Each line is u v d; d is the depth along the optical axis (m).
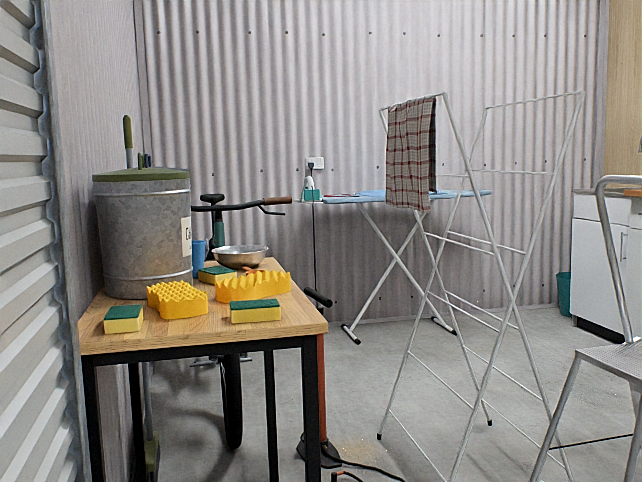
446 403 2.793
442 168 4.139
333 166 3.980
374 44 3.928
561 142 4.280
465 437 1.855
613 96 4.186
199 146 3.788
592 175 4.377
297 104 3.874
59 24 1.430
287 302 1.400
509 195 4.255
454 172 4.160
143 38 3.620
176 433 2.568
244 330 1.192
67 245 1.029
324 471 2.224
